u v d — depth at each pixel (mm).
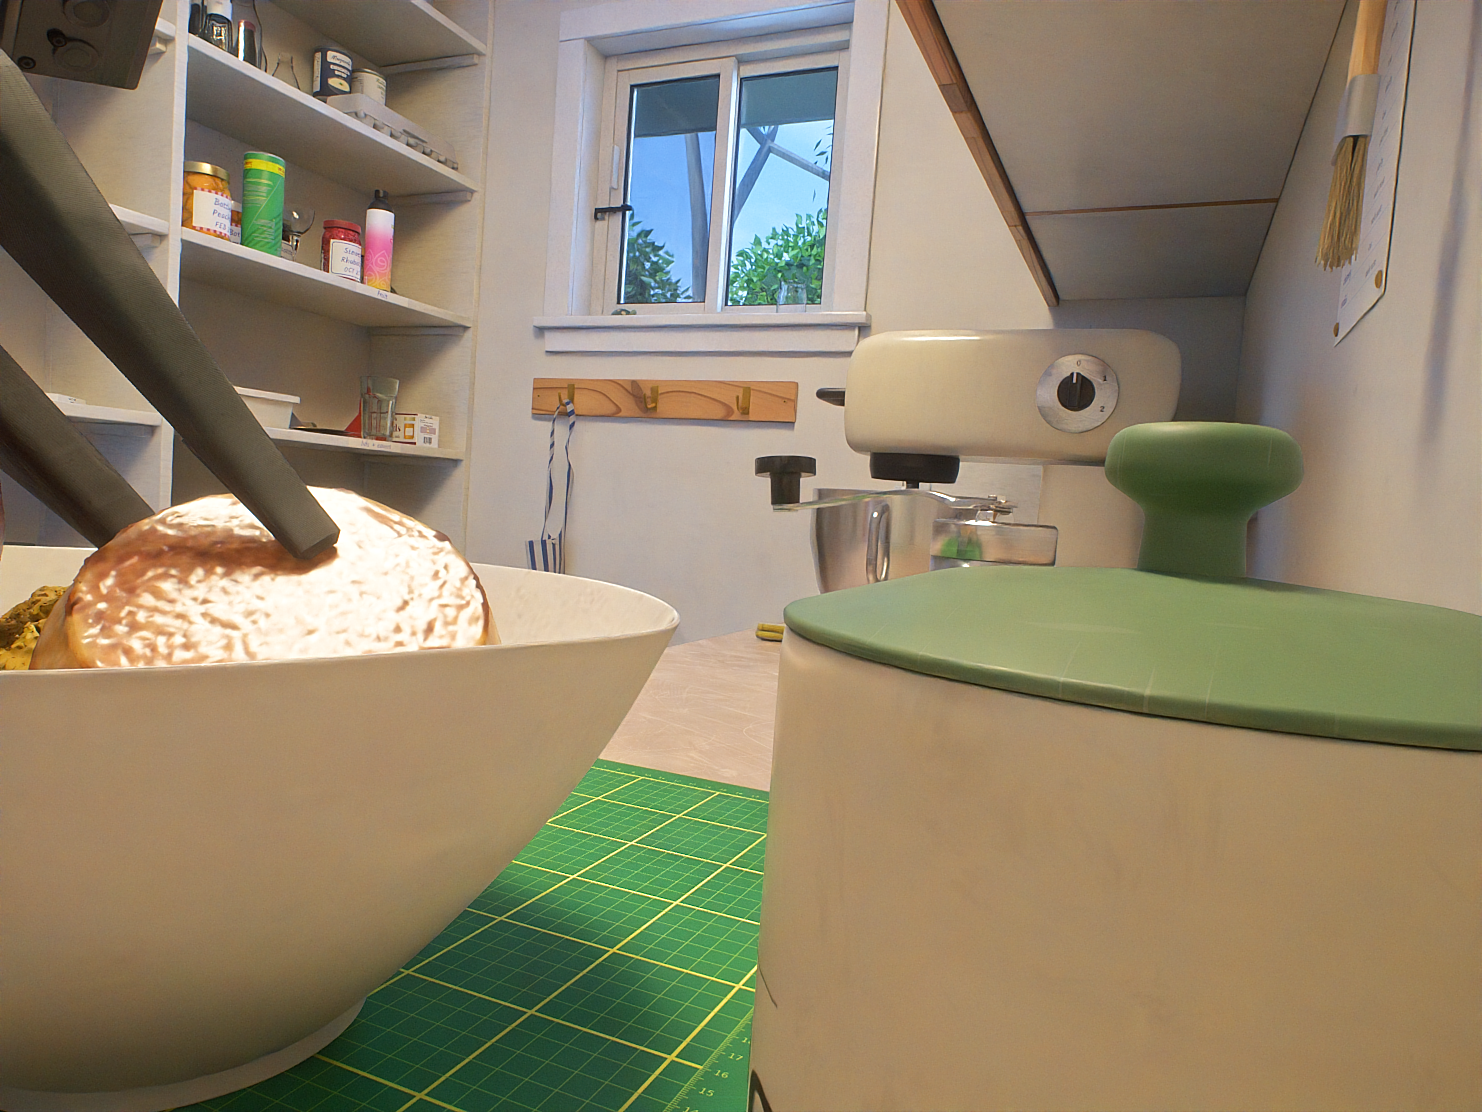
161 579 222
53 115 1638
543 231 2145
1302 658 94
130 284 227
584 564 2120
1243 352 1529
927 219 1806
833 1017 113
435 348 2244
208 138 1901
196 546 233
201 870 186
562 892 402
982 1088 97
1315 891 84
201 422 230
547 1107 261
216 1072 253
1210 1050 87
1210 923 87
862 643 111
